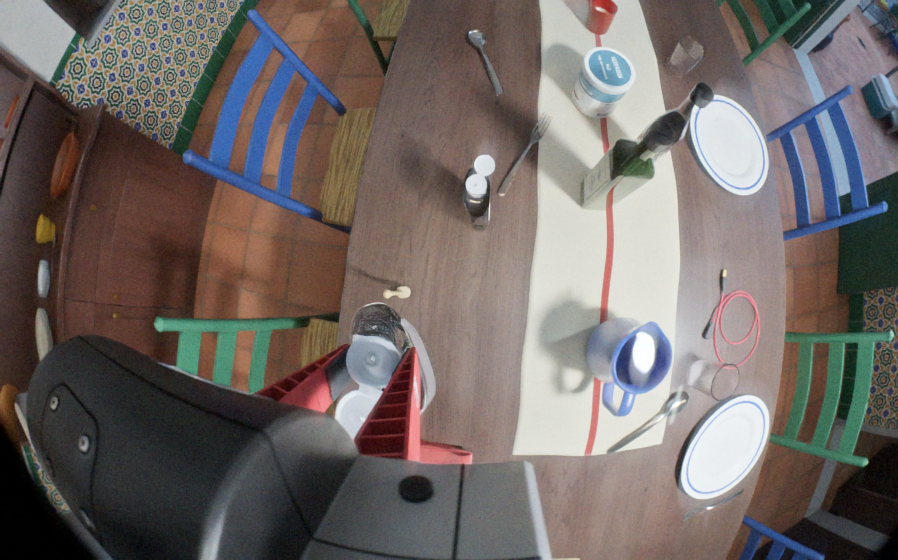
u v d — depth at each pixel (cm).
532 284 53.5
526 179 59.5
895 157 143.2
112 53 76.8
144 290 84.1
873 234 92.9
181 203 111.8
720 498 35.3
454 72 67.2
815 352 103.3
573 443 44.0
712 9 77.1
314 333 77.5
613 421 45.0
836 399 37.3
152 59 106.0
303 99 78.6
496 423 45.8
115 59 79.9
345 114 98.8
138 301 79.6
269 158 143.6
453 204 58.2
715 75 68.1
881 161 141.5
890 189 83.5
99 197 62.8
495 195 58.6
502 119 63.4
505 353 50.0
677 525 34.3
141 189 86.0
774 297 50.2
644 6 75.3
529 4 74.2
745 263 53.2
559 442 44.2
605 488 40.2
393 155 61.3
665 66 68.4
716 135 61.9
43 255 39.8
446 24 72.0
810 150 143.5
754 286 51.5
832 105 56.0
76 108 56.6
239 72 55.0
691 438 42.2
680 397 45.2
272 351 114.1
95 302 55.3
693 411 44.2
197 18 132.4
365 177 60.0
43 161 43.5
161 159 97.3
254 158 62.1
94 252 58.7
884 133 151.0
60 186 44.2
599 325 47.2
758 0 83.6
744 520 41.2
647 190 58.5
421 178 59.8
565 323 51.3
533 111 64.0
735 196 57.9
